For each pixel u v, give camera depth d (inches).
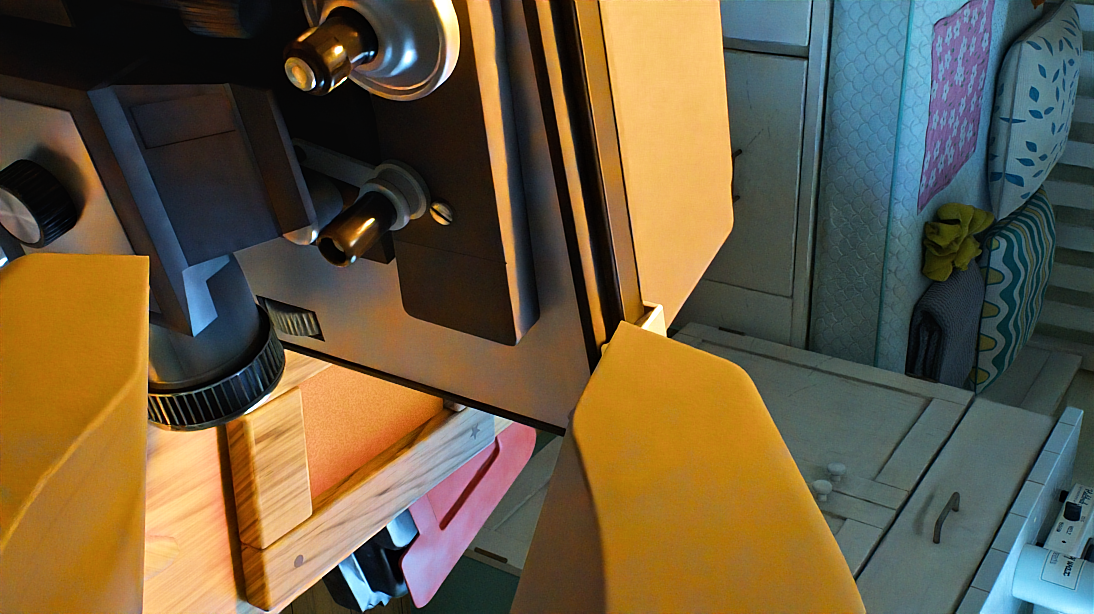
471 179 11.76
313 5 10.76
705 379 5.34
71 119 11.68
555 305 13.15
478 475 50.43
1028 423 91.27
